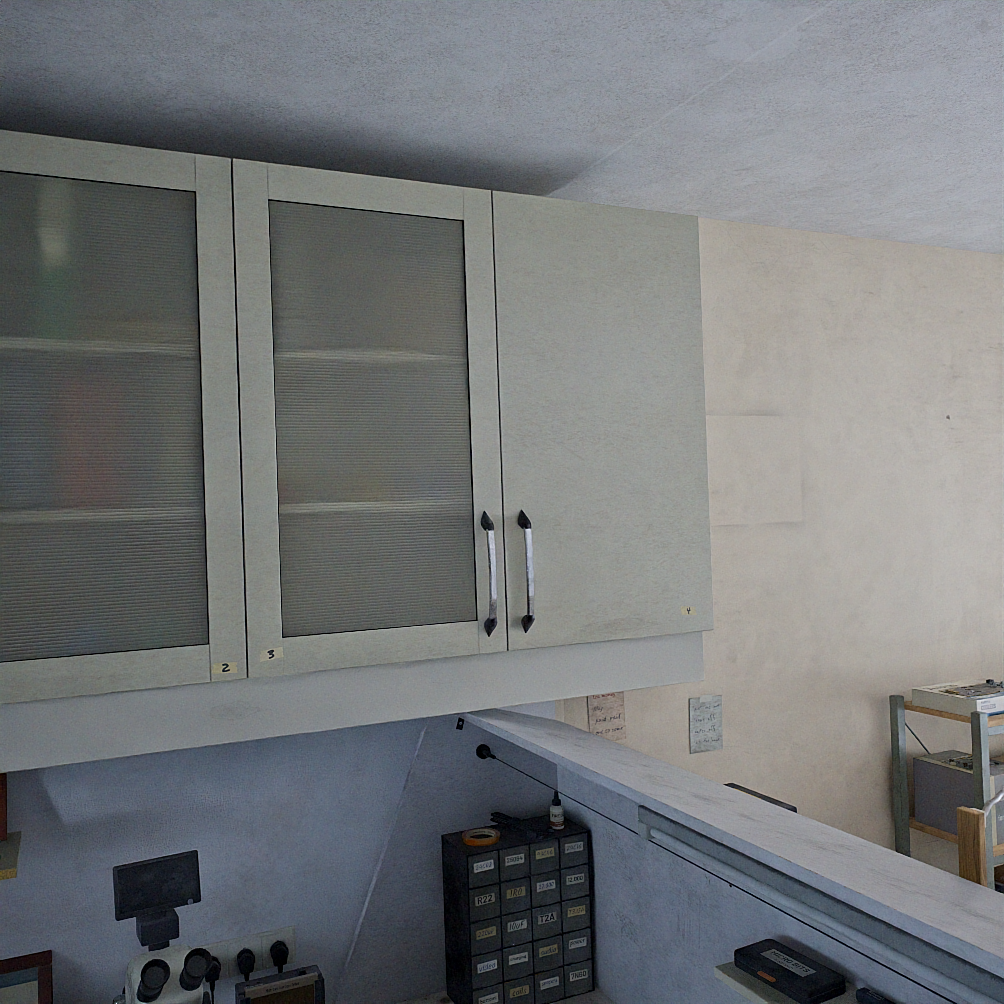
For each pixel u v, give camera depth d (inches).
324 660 70.31
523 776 89.69
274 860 81.10
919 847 113.35
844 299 110.74
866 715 110.35
